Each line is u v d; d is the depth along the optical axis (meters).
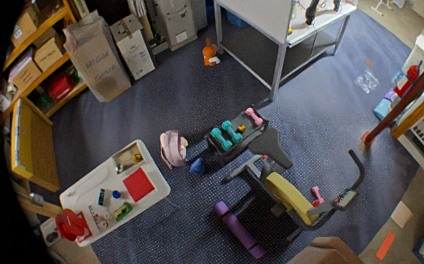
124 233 1.649
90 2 2.563
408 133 2.074
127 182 1.152
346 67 2.808
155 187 1.225
